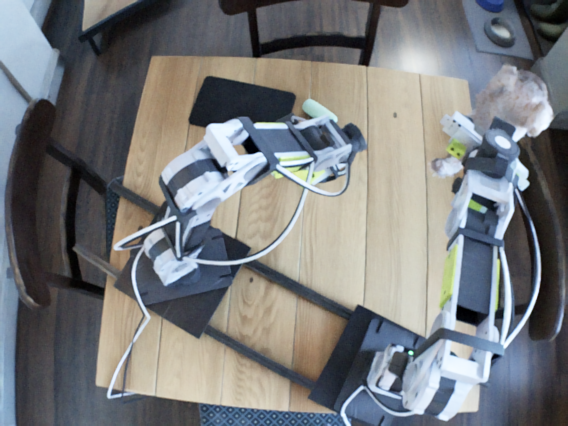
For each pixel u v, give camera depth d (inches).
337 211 42.01
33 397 64.19
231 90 45.62
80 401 64.34
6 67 62.13
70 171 47.85
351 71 46.47
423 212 41.94
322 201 42.29
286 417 46.24
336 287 39.99
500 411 63.36
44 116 41.43
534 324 36.11
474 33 84.49
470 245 24.20
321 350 38.39
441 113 45.06
